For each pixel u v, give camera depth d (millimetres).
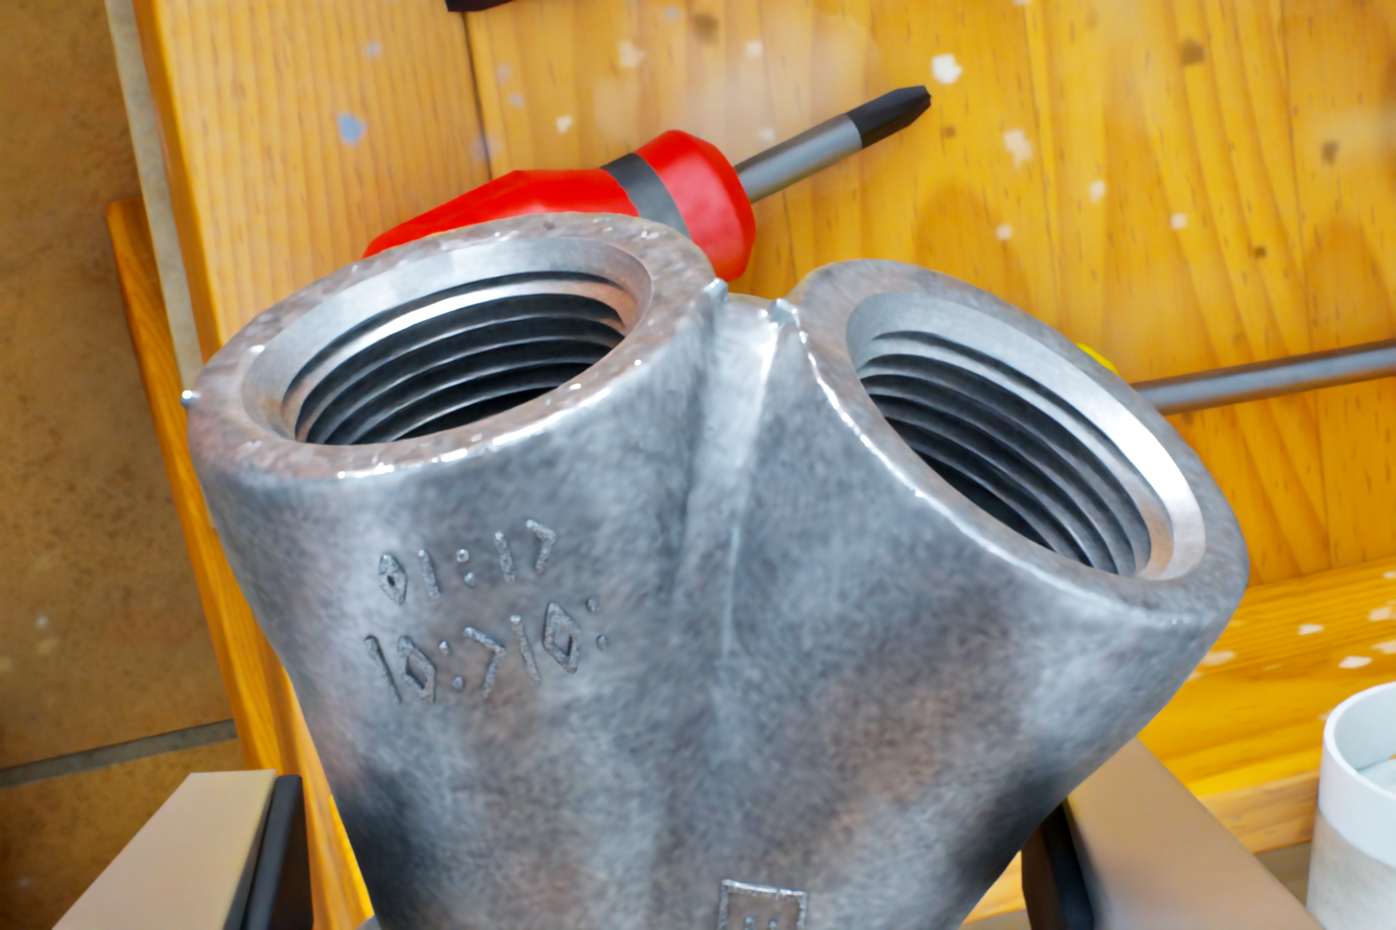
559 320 263
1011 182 594
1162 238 602
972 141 590
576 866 249
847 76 582
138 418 1466
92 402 1460
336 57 564
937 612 237
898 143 588
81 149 1429
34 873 1515
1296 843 559
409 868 254
